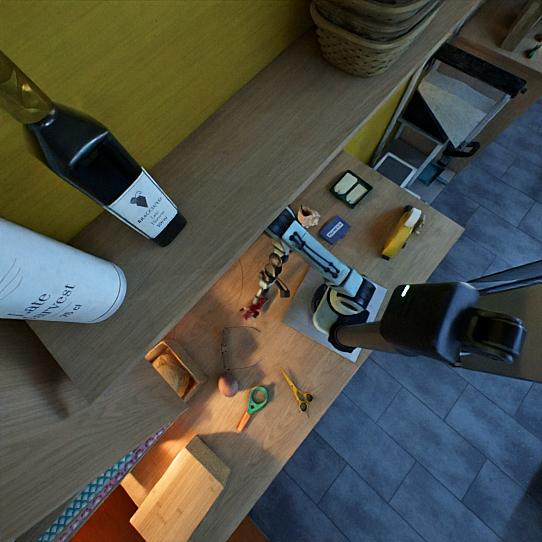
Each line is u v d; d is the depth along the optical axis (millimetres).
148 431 430
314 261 524
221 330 925
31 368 359
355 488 1507
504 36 1228
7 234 217
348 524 1463
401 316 233
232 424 839
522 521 1420
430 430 1565
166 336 931
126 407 438
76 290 284
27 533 301
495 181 1997
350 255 974
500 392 1598
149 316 356
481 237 1880
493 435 1538
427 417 1585
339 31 389
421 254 958
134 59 307
